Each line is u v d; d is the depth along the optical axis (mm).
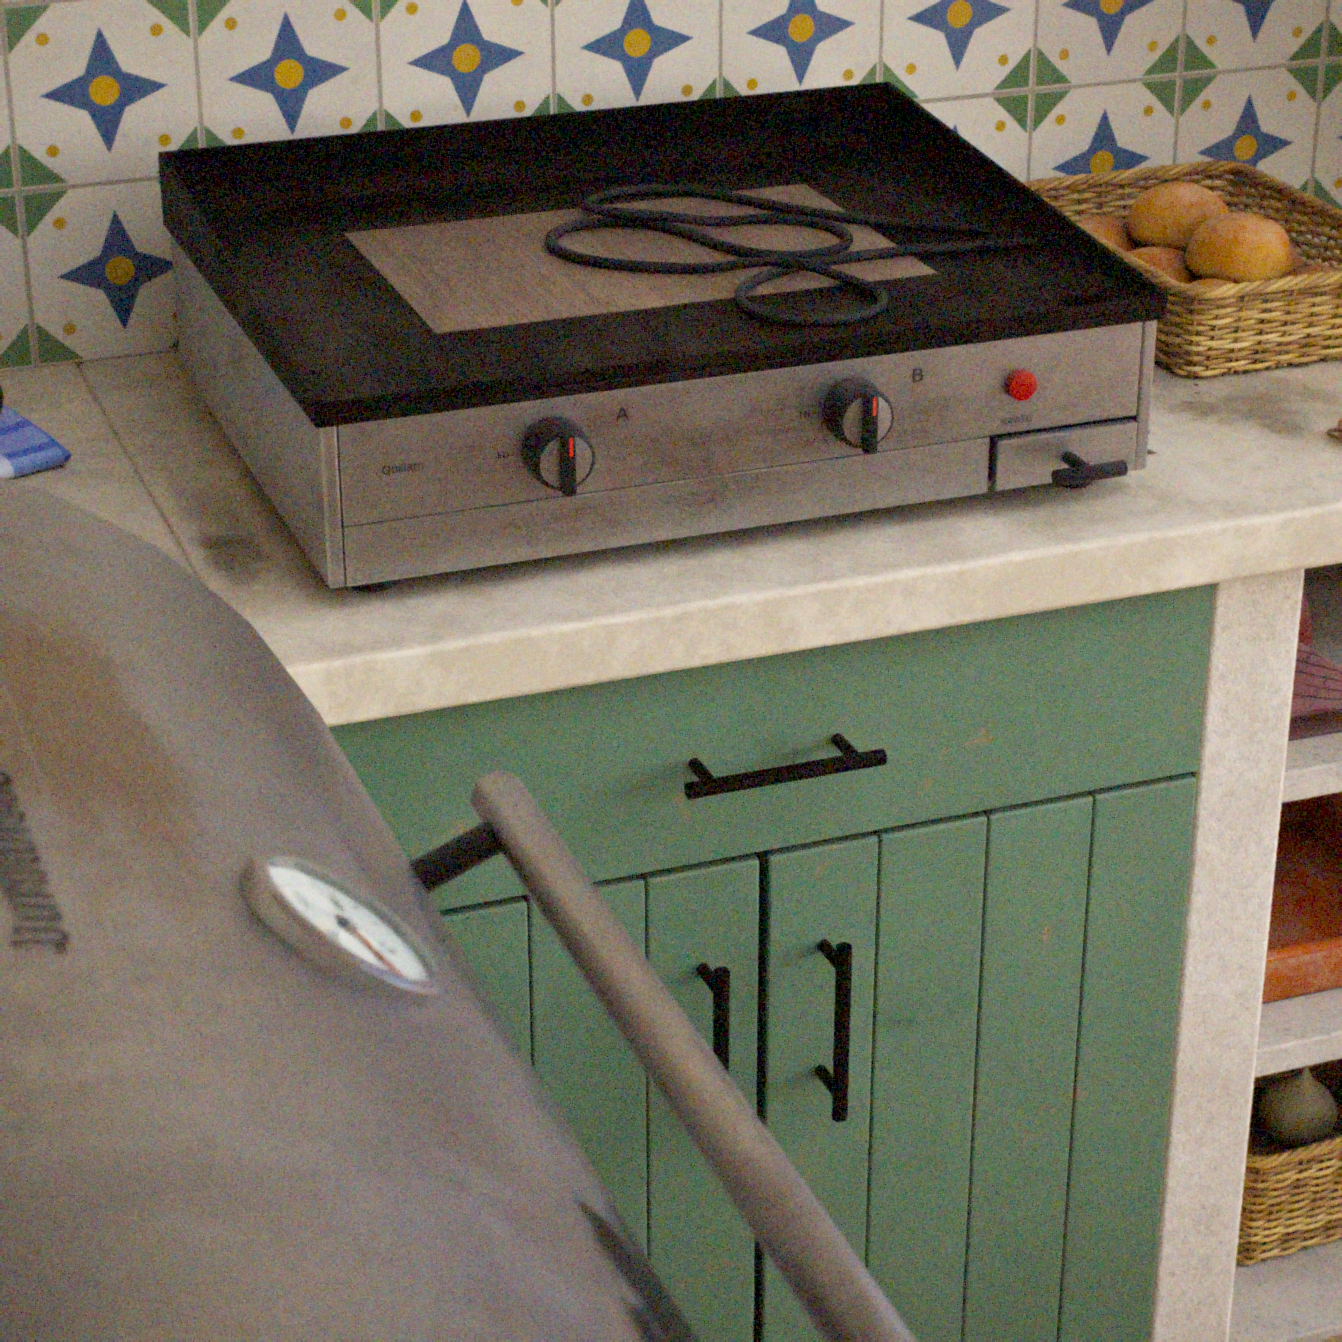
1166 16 2665
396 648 1929
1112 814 2226
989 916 2224
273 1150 853
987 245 2230
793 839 2131
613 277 2174
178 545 2089
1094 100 2675
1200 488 2180
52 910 945
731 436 2029
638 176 2421
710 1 2504
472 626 1959
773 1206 1046
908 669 2106
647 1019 1158
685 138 2448
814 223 2281
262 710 1252
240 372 2141
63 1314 750
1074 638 2147
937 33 2591
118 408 2338
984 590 2071
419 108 2451
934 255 2225
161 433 2287
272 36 2382
